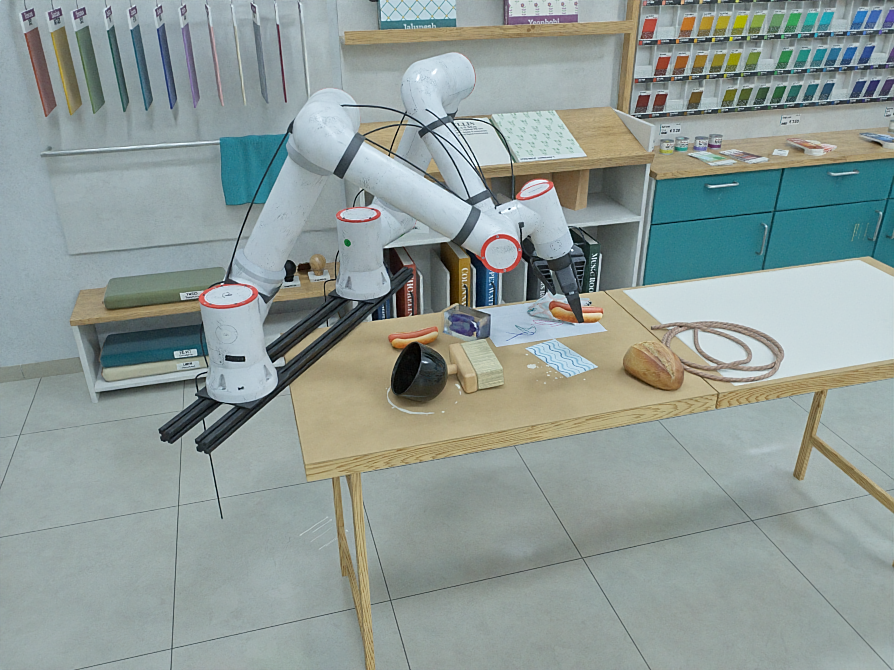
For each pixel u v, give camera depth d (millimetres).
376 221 1941
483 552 2335
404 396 1576
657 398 1632
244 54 2911
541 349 1823
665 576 2243
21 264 3053
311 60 2987
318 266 3197
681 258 3418
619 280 3548
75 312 2972
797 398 3095
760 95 3551
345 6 2932
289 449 2811
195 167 3051
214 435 1470
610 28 3106
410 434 1520
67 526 2451
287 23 2903
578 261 1721
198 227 3163
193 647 2030
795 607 2137
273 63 2954
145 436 2890
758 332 1879
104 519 2479
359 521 1587
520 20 3036
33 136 2855
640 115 3430
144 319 3296
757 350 1816
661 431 2896
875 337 1870
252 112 3015
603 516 2476
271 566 2289
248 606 2153
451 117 1756
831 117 3768
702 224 3365
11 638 2060
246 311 1500
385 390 1668
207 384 1581
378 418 1571
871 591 2187
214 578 2248
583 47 3264
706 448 2799
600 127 3265
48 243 3044
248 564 2297
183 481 2650
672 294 2101
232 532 2421
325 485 2625
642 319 1966
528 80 3264
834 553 2321
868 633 2056
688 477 2650
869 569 2262
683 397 1635
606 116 3337
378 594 2189
